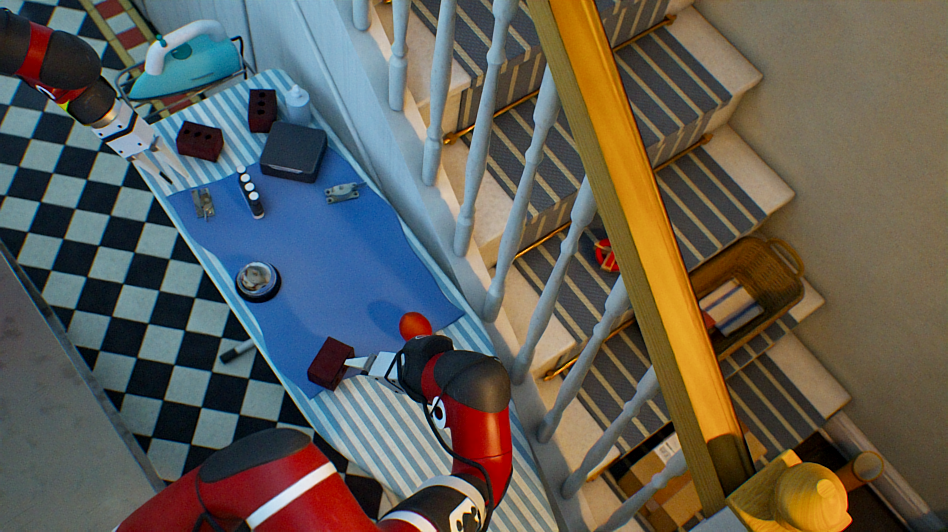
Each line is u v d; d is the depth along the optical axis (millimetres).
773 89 2165
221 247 1794
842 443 2625
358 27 1640
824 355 2518
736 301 2338
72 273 2678
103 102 1599
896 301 2186
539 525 1611
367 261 1812
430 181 1745
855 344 2388
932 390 2239
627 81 2106
